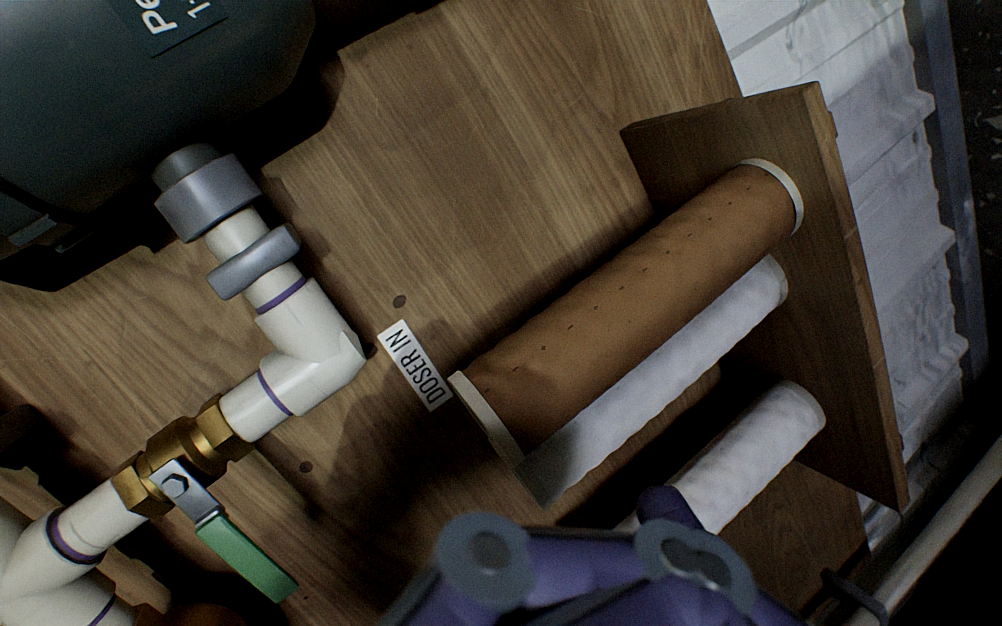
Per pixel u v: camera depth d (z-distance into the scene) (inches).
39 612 9.65
